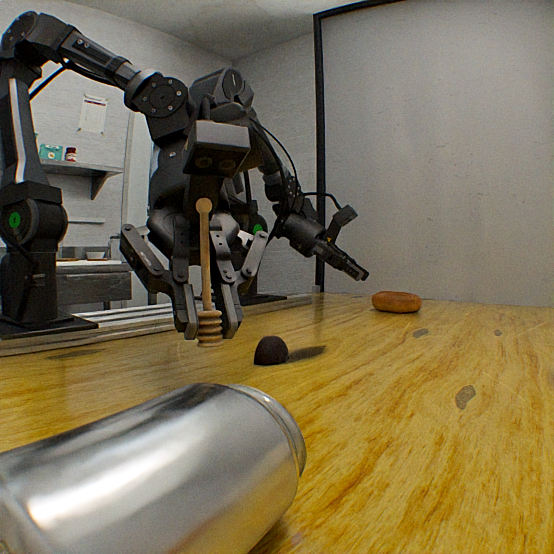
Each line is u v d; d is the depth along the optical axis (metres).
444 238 0.886
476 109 0.801
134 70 0.368
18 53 0.353
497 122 0.777
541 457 0.155
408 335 0.505
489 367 0.336
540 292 0.735
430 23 0.840
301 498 0.153
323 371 0.355
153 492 0.074
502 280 0.803
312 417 0.249
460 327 0.547
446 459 0.177
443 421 0.228
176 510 0.073
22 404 0.223
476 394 0.269
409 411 0.251
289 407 0.268
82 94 2.273
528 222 0.751
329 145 1.073
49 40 0.357
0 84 0.360
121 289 1.916
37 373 0.294
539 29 0.647
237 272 0.309
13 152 0.367
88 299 1.762
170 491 0.077
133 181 2.717
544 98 0.682
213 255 0.308
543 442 0.171
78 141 2.313
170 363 0.368
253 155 0.375
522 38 0.682
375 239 0.994
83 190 2.394
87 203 2.429
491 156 0.795
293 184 0.800
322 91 1.052
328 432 0.225
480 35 0.760
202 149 0.256
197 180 0.293
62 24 0.355
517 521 0.108
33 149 0.397
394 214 0.962
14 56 0.345
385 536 0.120
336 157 1.064
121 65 0.366
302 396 0.290
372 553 0.110
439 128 0.870
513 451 0.170
